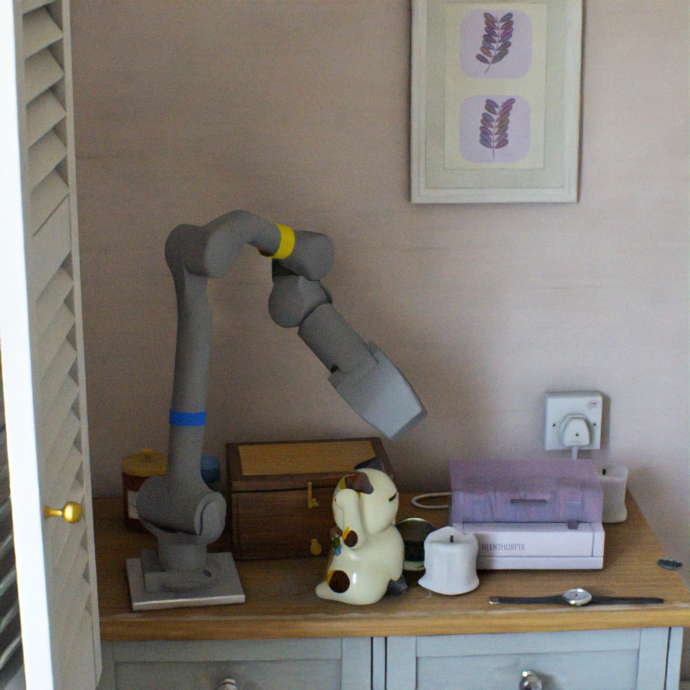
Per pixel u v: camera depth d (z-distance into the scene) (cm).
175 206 238.9
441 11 231.7
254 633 206.5
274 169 238.0
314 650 209.8
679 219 242.6
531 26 233.0
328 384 247.6
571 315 246.2
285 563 224.7
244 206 239.4
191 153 236.8
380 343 246.1
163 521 212.8
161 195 238.4
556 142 237.8
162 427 248.5
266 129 236.3
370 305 244.4
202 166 237.4
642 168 240.2
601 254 243.7
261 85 234.4
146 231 239.8
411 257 242.6
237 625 206.4
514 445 251.7
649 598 211.6
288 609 210.2
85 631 173.7
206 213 239.4
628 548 228.8
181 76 233.6
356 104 235.8
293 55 233.4
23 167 138.6
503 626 207.7
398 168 238.7
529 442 251.7
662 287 245.5
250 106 235.2
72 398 166.3
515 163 238.2
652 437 252.3
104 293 242.2
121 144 236.0
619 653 212.7
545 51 234.1
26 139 140.0
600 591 214.7
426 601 212.4
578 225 242.2
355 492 207.0
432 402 249.1
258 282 242.7
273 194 239.0
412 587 216.7
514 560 220.5
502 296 244.9
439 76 234.4
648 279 245.1
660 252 243.9
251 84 234.3
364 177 238.9
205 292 211.1
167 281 242.1
